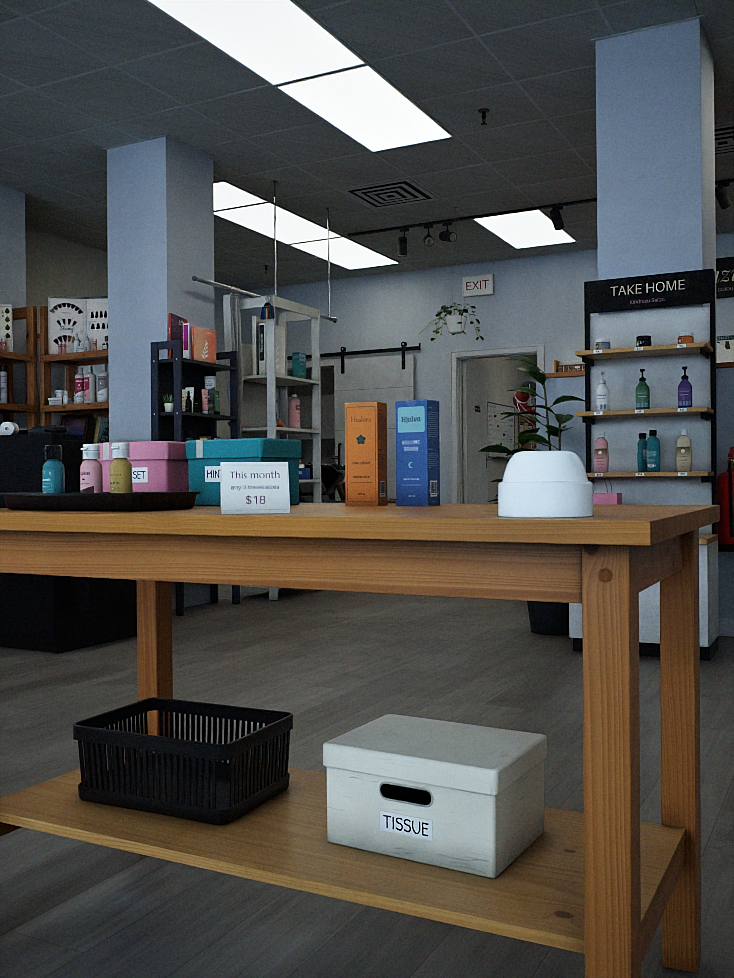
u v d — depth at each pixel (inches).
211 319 249.07
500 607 233.31
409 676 152.85
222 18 172.98
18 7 168.75
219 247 345.50
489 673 154.62
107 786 65.61
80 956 63.41
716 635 170.54
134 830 61.06
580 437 202.00
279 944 64.89
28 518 58.36
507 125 227.99
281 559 51.99
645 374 178.90
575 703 133.51
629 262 181.15
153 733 80.78
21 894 73.04
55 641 175.76
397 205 293.44
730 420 188.07
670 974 60.43
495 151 246.22
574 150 245.78
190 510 60.92
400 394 387.26
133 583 187.12
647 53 179.32
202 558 54.47
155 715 80.67
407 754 56.14
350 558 50.00
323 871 54.43
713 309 172.53
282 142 238.30
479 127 229.22
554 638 187.64
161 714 74.65
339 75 198.05
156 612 80.65
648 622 165.61
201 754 61.89
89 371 256.62
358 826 57.62
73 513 57.12
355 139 235.62
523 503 45.36
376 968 61.58
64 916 69.29
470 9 171.22
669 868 55.20
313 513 53.59
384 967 61.70
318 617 219.17
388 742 58.74
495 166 258.15
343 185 273.71
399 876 53.65
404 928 67.06
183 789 62.74
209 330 234.33
